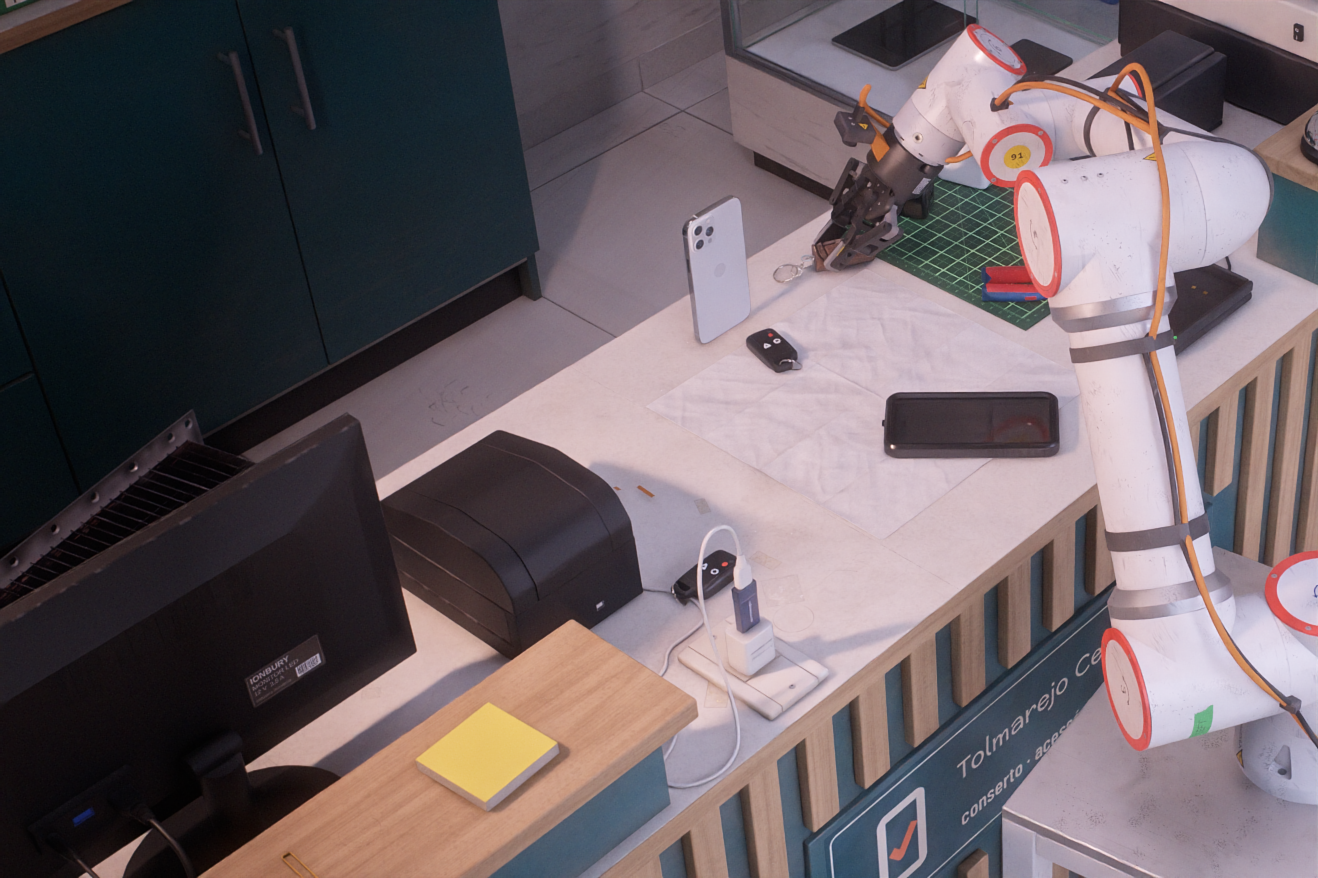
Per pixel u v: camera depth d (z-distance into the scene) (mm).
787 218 4174
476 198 3706
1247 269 2553
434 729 1765
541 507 2004
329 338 3580
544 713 1782
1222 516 2609
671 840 1908
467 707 1784
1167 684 1989
